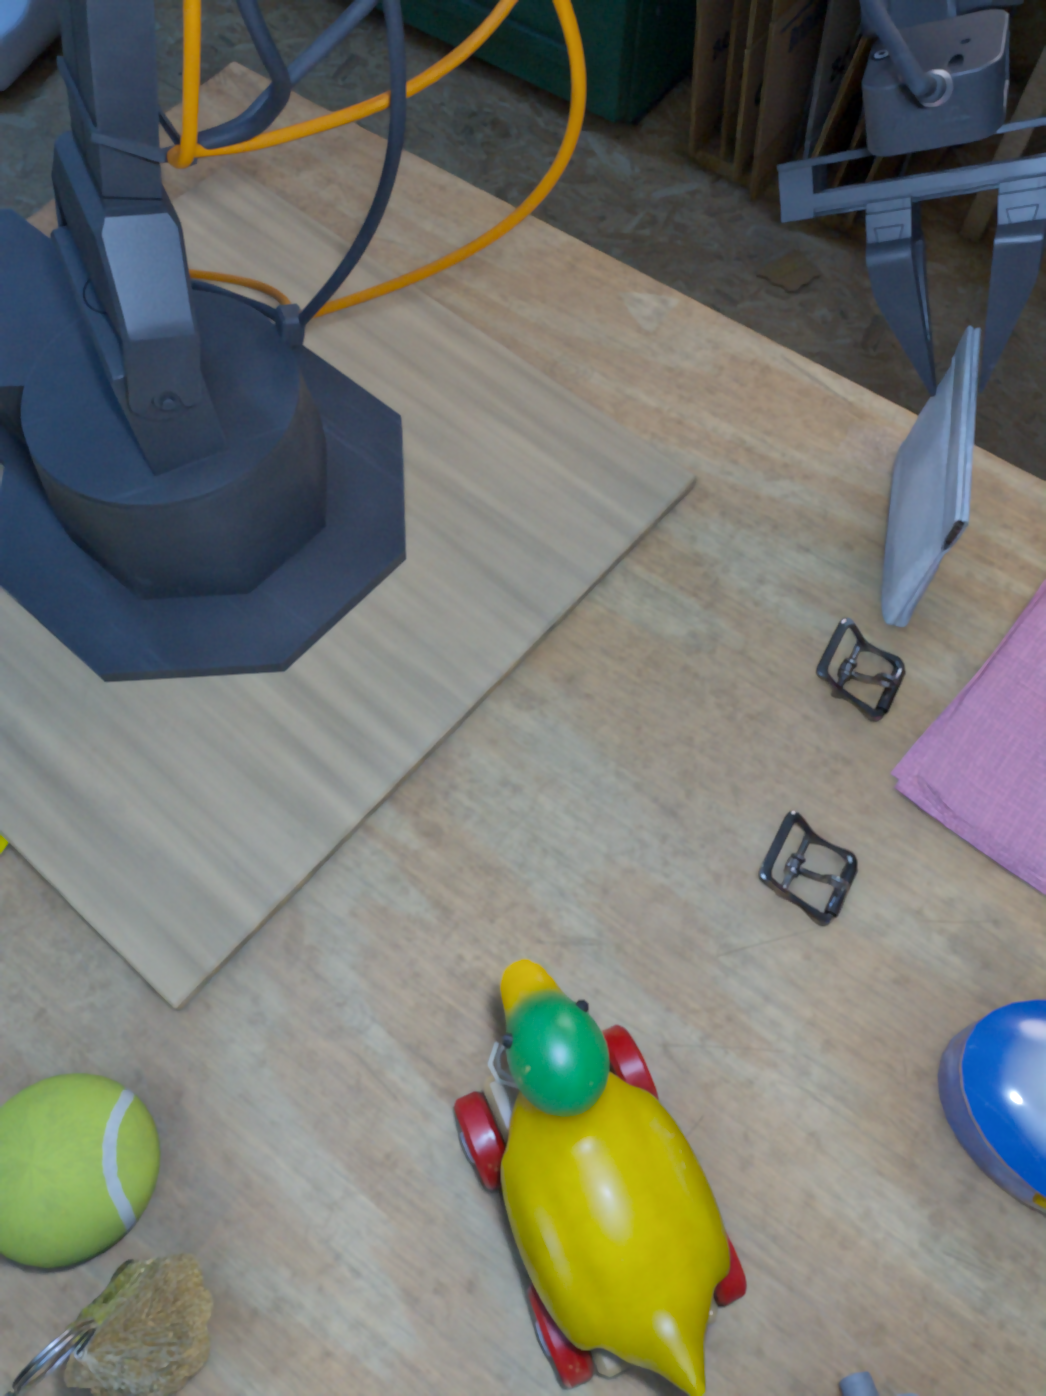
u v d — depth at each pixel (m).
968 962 0.464
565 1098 0.324
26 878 0.476
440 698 0.506
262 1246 0.415
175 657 0.504
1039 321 1.801
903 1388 0.397
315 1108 0.436
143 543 0.475
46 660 0.512
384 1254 0.414
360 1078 0.441
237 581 0.508
